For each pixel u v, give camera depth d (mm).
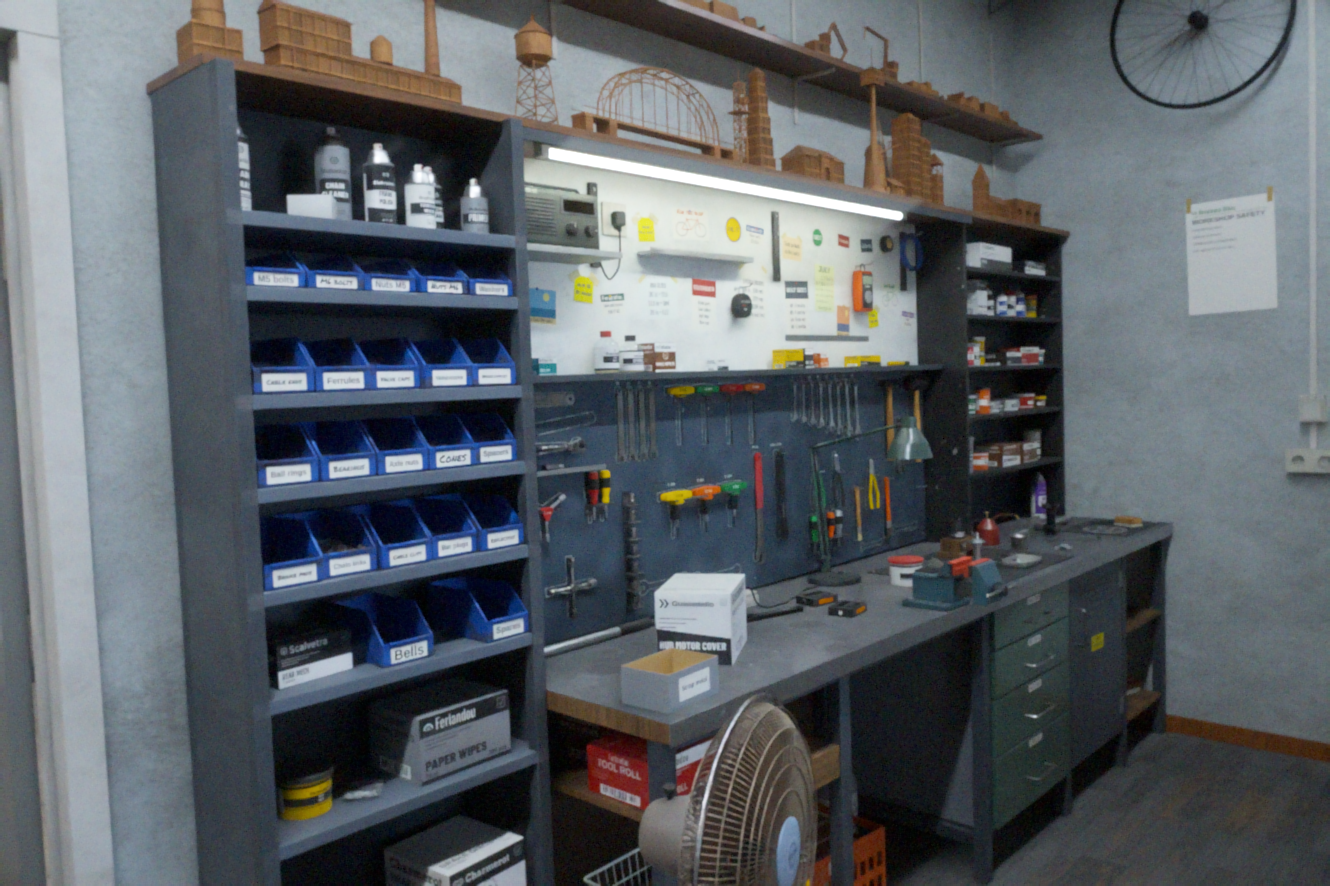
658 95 2734
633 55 2663
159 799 1813
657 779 1913
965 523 3652
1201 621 3959
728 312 2940
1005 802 2953
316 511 1960
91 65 1718
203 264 1670
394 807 1847
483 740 2034
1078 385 4226
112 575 1753
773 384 3071
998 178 4233
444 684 2138
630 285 2648
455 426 2012
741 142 2782
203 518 1733
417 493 2178
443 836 2119
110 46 1740
